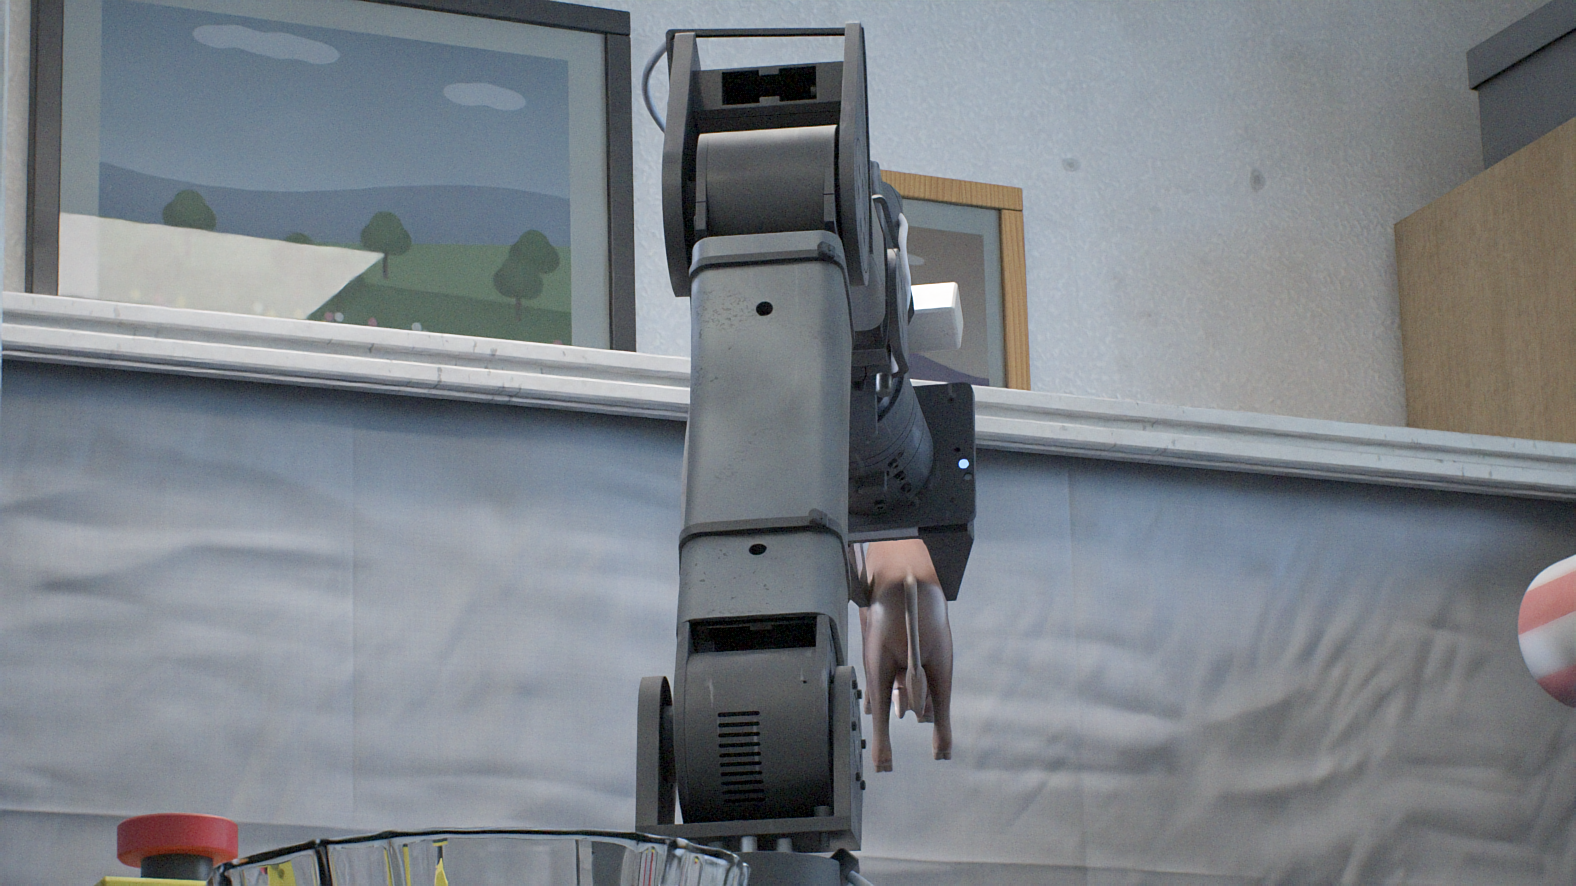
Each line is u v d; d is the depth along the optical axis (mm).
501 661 2550
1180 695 2718
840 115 1828
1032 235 3493
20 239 3140
